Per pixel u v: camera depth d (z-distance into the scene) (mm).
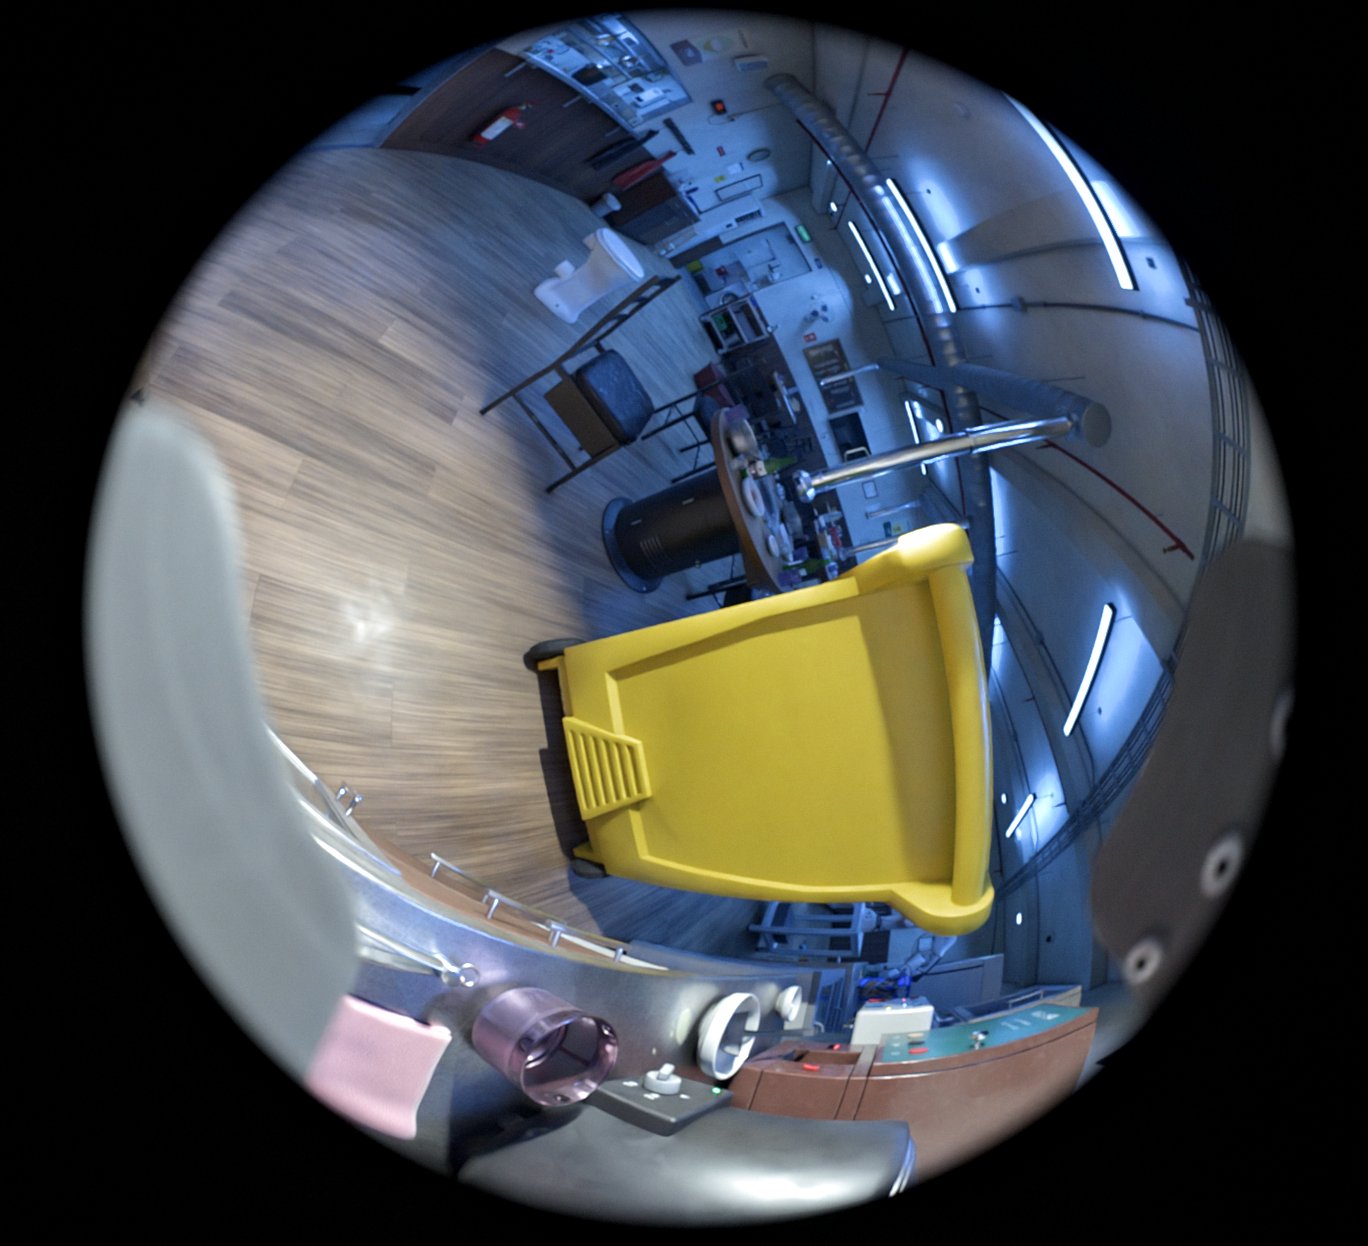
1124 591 1068
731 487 1265
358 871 117
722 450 1274
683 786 928
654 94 1619
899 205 1322
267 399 429
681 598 2321
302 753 515
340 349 624
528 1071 108
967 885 468
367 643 748
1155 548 810
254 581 463
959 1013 588
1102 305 474
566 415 1214
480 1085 79
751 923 2186
